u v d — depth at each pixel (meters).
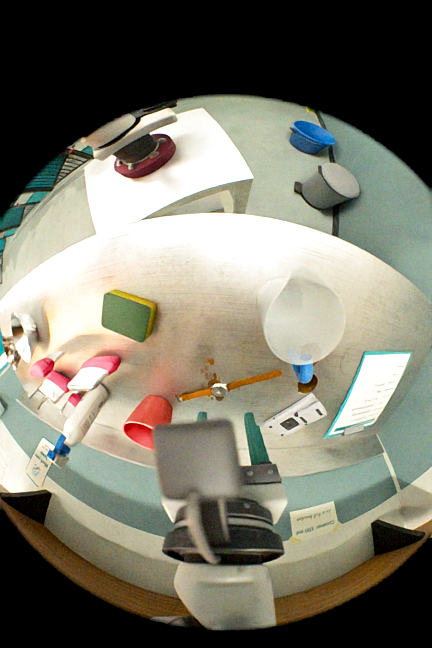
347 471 0.388
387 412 0.400
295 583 0.100
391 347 0.267
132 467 0.388
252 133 0.306
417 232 0.153
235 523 0.056
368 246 0.486
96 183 0.166
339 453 0.437
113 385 0.356
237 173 0.214
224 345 0.288
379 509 0.220
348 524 0.225
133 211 0.261
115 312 0.225
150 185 0.221
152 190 0.232
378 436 0.464
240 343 0.285
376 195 0.247
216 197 0.511
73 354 0.310
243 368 0.313
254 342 0.283
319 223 0.745
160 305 0.252
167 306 0.253
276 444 0.461
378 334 0.255
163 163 0.176
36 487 0.159
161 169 0.193
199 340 0.285
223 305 0.251
